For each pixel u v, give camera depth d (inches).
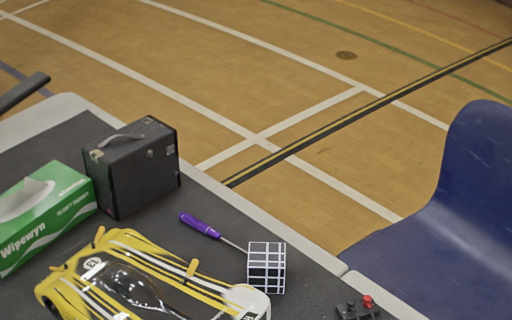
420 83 120.12
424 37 138.64
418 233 61.31
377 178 97.00
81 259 35.21
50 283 33.74
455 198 61.17
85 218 43.05
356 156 100.90
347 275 40.45
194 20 139.57
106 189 41.26
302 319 37.53
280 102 112.05
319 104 112.10
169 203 44.43
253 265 37.21
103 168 39.89
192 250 41.18
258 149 100.99
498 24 151.24
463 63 129.19
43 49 129.41
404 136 106.11
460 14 153.32
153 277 33.79
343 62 125.37
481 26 148.39
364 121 108.78
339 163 99.25
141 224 42.77
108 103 110.70
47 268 39.53
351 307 37.08
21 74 120.50
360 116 109.59
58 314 34.12
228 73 119.64
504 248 58.81
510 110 53.89
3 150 49.31
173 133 42.15
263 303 31.98
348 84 118.40
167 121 106.32
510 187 56.27
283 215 89.69
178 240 41.79
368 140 104.47
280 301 38.43
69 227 42.02
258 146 101.60
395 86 119.12
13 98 27.48
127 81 116.86
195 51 126.79
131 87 115.08
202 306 32.41
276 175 96.23
